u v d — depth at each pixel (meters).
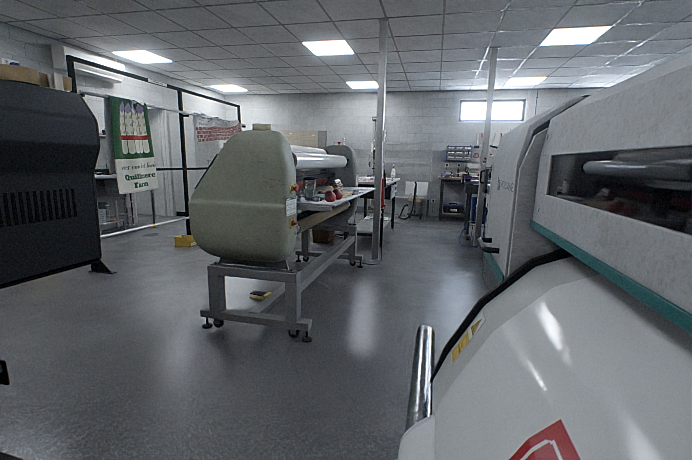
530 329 0.562
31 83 1.247
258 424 1.604
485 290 3.380
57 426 1.564
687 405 0.303
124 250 4.506
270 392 1.826
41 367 1.993
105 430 1.547
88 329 2.441
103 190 5.658
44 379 1.888
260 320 2.373
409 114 7.804
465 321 0.782
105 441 1.488
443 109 7.630
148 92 6.402
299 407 1.720
